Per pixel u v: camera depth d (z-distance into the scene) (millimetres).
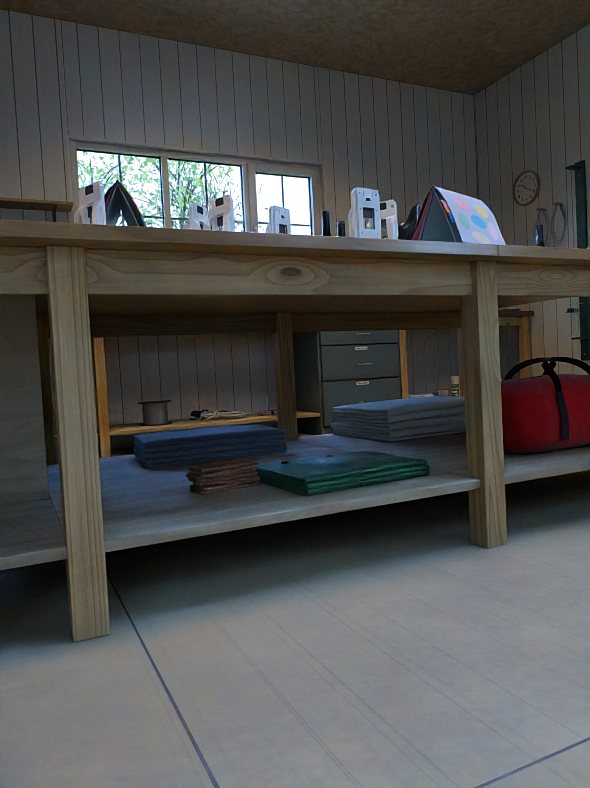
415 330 5527
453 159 5684
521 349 5327
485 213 1757
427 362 5589
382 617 1235
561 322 5036
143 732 880
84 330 1190
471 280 1625
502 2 4291
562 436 1958
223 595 1404
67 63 4239
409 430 2557
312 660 1070
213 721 899
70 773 797
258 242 1279
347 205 5208
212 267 1320
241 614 1289
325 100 5104
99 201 1290
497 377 1643
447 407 2661
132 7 4121
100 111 4337
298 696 955
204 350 4687
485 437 1628
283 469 1703
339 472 1615
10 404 1657
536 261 1683
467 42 4808
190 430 2481
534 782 733
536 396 1944
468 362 1658
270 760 803
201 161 4732
